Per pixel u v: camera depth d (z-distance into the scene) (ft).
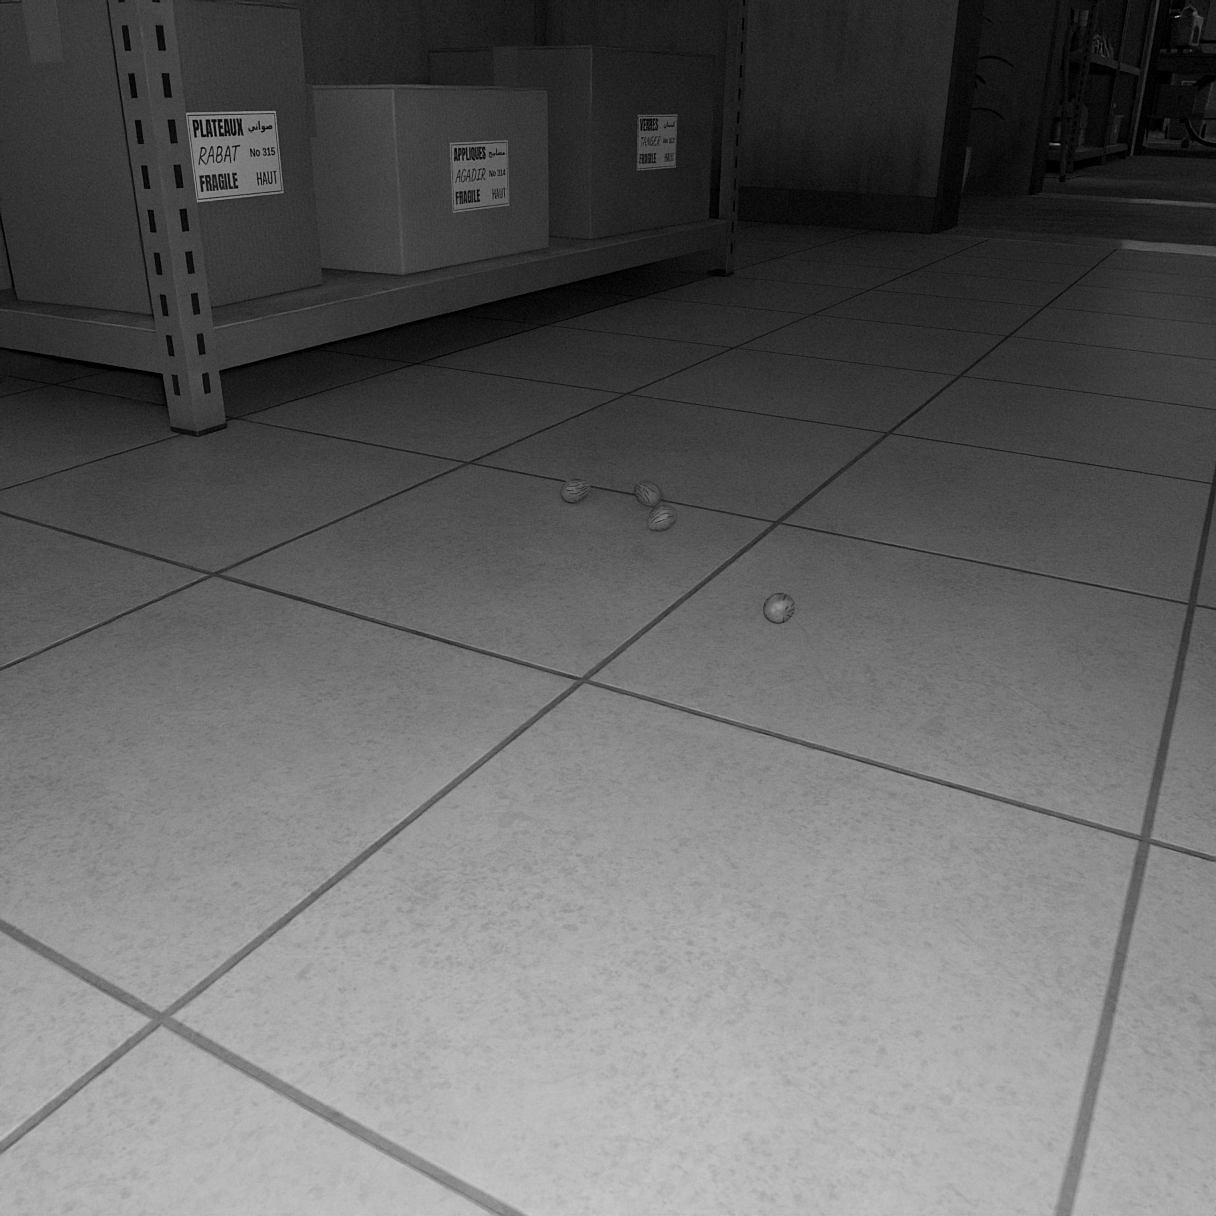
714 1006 1.328
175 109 3.161
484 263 4.840
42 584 2.452
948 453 3.420
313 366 4.443
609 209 5.755
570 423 3.687
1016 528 2.825
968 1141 1.152
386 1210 1.075
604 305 5.785
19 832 1.624
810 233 9.063
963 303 5.992
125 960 1.385
